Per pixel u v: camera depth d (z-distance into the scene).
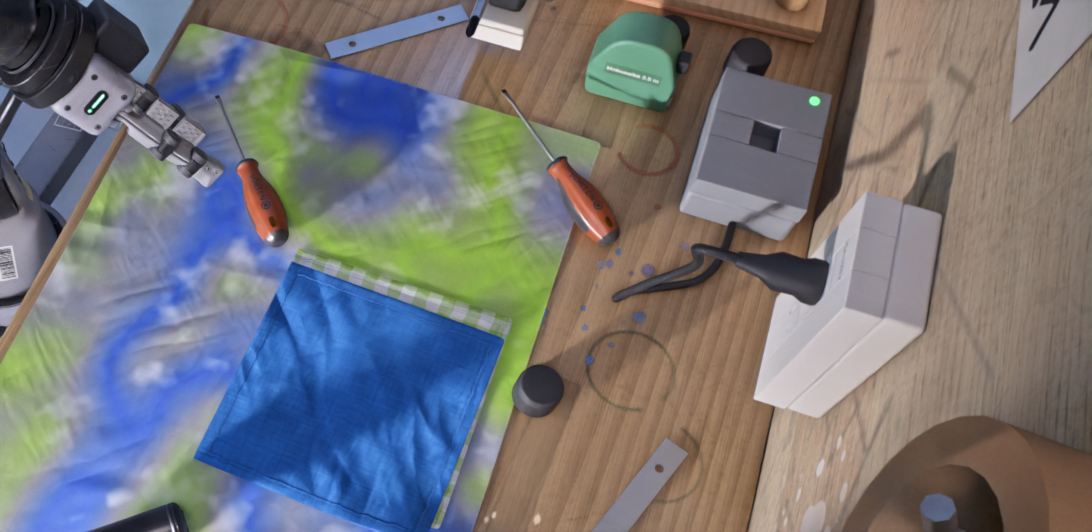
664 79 0.770
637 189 0.774
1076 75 0.426
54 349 0.726
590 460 0.686
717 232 0.757
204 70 0.828
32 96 0.603
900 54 0.688
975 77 0.538
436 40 0.838
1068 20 0.448
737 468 0.681
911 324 0.491
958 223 0.495
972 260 0.465
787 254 0.546
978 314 0.441
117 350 0.725
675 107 0.805
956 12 0.603
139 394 0.710
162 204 0.776
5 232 0.806
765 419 0.695
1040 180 0.426
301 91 0.817
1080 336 0.357
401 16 0.849
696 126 0.797
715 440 0.690
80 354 0.724
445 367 0.712
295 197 0.776
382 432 0.693
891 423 0.494
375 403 0.702
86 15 0.600
